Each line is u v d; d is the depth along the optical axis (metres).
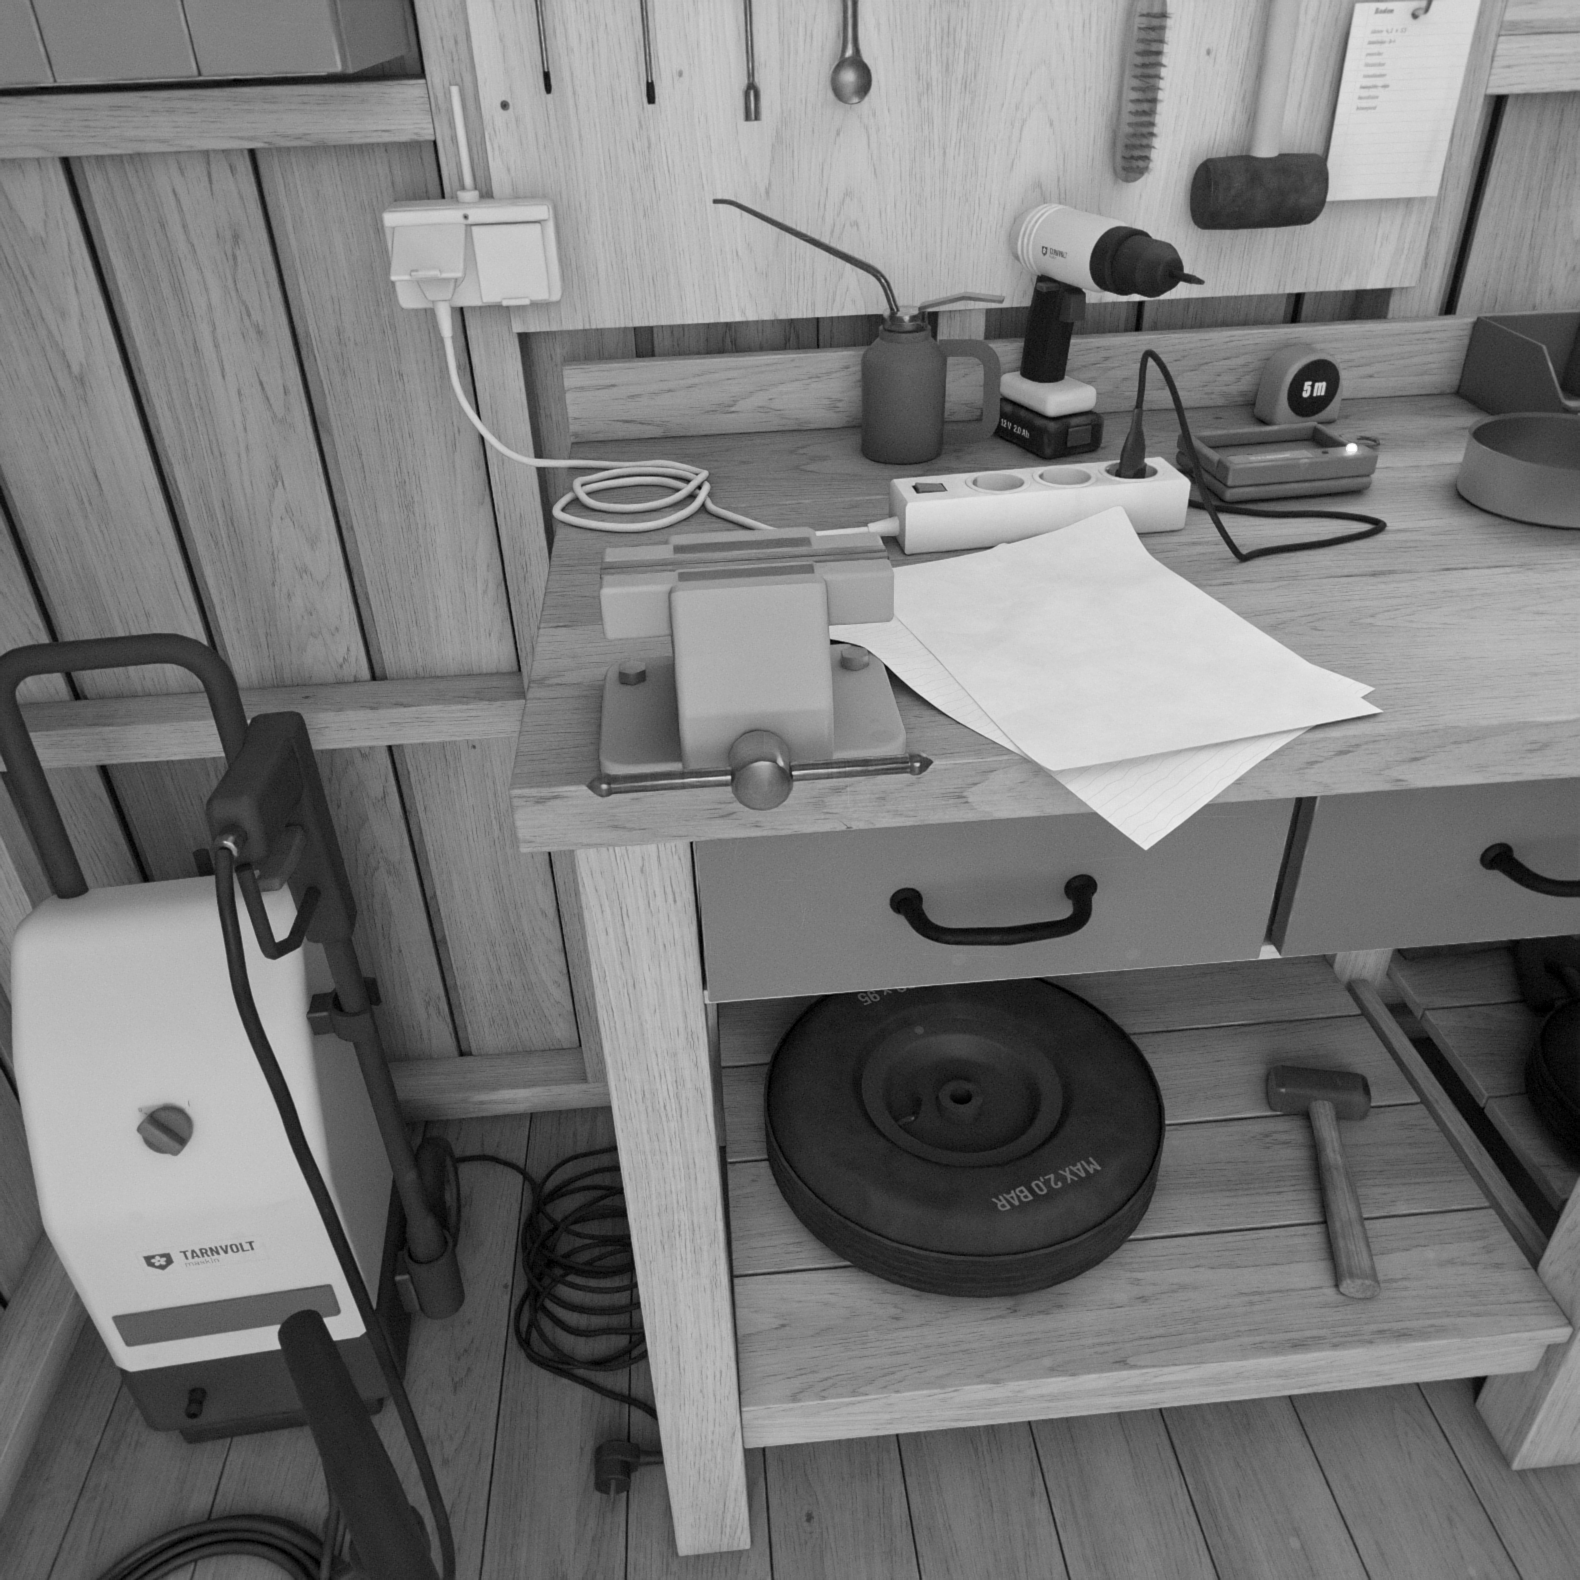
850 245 1.128
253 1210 1.140
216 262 1.168
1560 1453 1.247
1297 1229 1.241
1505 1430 1.263
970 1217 1.152
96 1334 1.433
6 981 1.446
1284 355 1.151
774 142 1.079
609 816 0.706
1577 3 1.085
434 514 1.313
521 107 1.049
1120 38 1.058
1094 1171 1.190
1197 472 0.902
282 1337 0.763
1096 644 0.815
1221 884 0.808
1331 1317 1.160
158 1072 1.109
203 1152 1.123
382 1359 1.001
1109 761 0.686
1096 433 1.116
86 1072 1.101
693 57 1.040
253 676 1.394
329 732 1.361
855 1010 1.382
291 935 0.963
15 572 1.309
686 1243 0.968
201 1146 1.122
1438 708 0.737
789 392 1.184
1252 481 0.998
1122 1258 1.219
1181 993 1.524
